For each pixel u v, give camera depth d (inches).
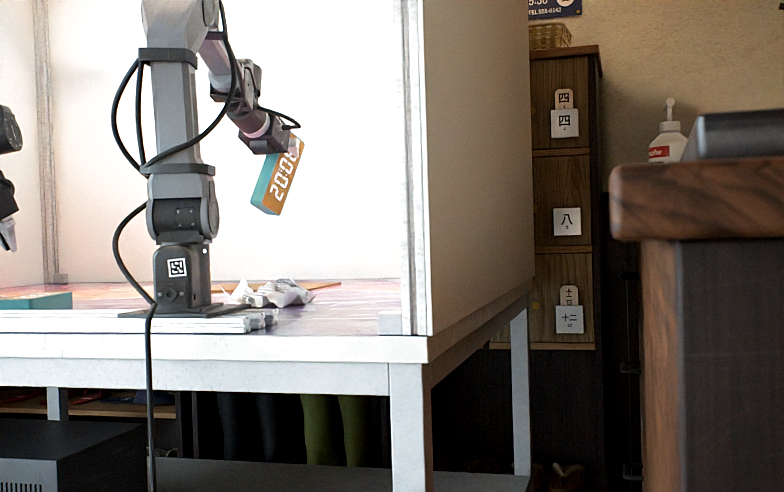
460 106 44.47
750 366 12.62
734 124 13.38
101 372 42.12
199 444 96.39
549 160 84.35
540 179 84.65
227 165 86.57
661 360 19.82
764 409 12.59
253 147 59.00
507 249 60.68
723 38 92.86
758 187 11.96
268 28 84.81
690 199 12.21
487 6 54.23
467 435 101.74
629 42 95.57
